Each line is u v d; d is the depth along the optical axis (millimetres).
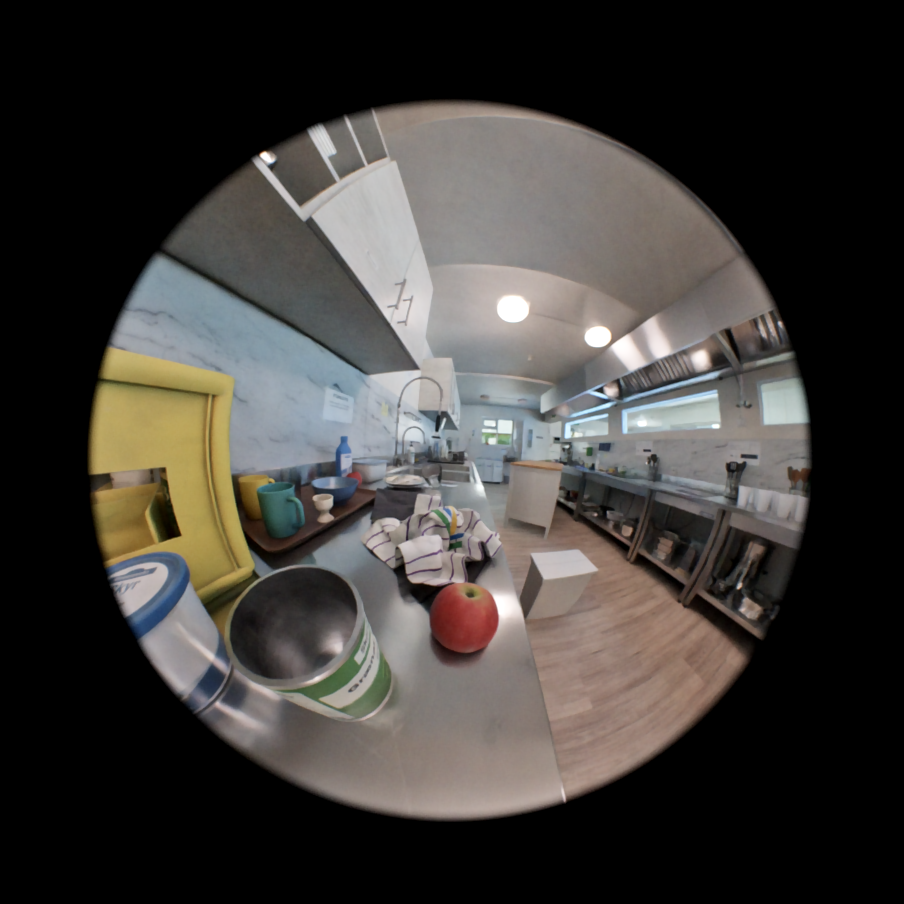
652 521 951
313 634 58
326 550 209
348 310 311
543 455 4654
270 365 271
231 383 73
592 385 1540
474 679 60
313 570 69
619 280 351
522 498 1833
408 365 737
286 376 343
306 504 351
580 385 1806
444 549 258
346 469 606
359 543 254
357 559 210
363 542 254
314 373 460
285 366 326
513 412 4867
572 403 2804
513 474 1903
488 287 896
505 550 1485
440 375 1790
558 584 610
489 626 87
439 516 254
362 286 237
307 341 377
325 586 72
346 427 720
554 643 446
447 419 2431
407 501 487
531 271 637
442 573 200
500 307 1072
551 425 4741
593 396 2114
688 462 615
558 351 1614
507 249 478
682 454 694
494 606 105
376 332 448
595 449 2401
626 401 1514
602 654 262
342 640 75
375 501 447
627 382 1299
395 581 181
